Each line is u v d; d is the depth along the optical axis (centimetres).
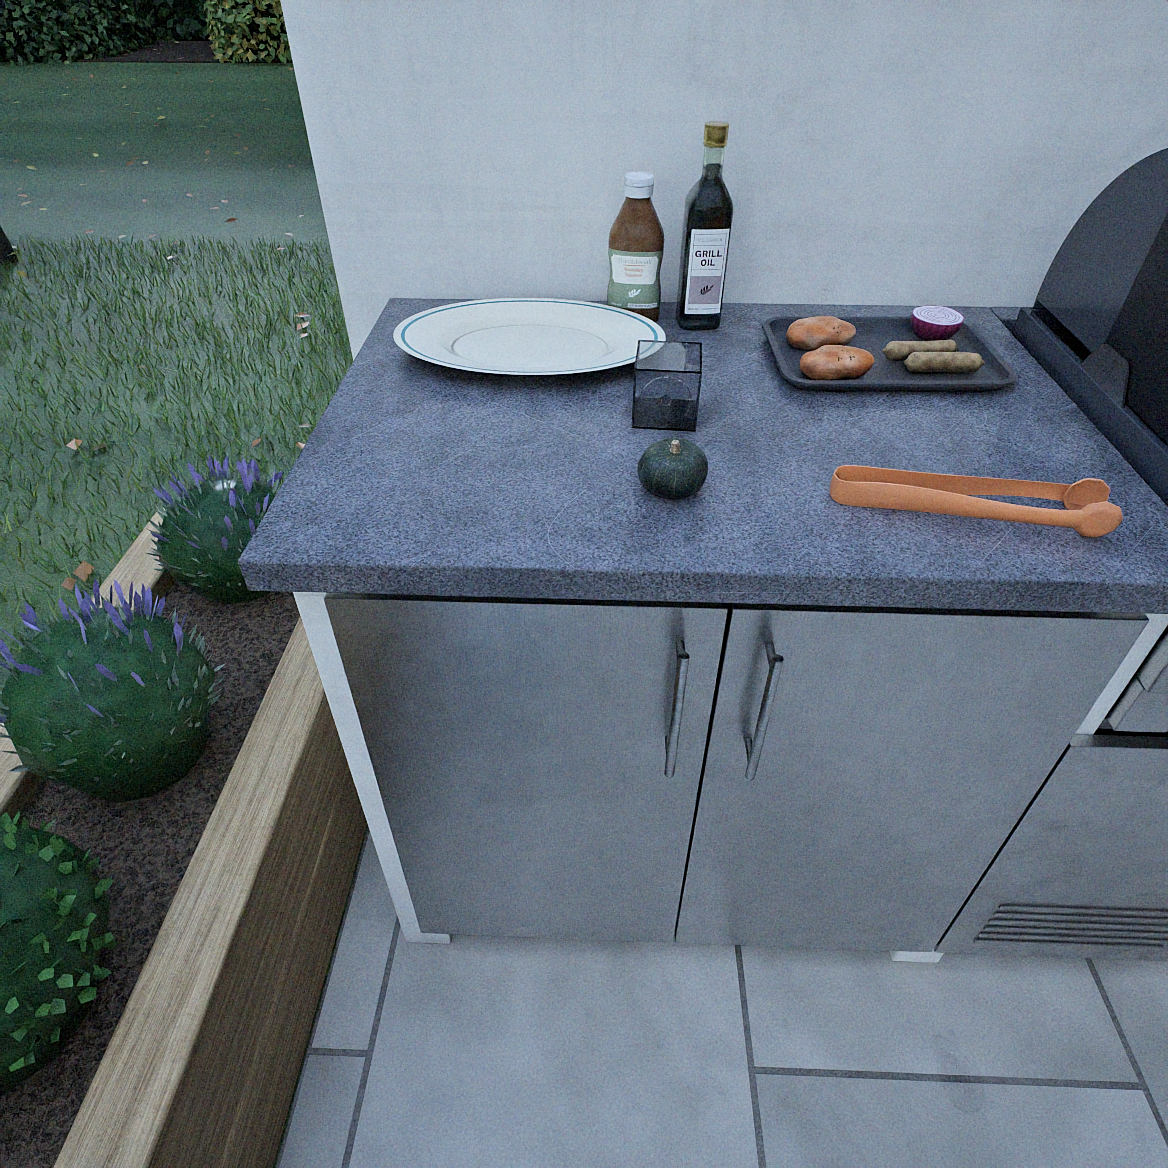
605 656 84.9
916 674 84.9
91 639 106.7
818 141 108.0
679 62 102.6
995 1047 124.7
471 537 77.5
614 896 119.3
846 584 73.8
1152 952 124.5
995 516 77.9
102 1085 85.6
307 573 75.4
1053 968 133.9
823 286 120.9
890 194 112.0
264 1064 108.5
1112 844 104.9
